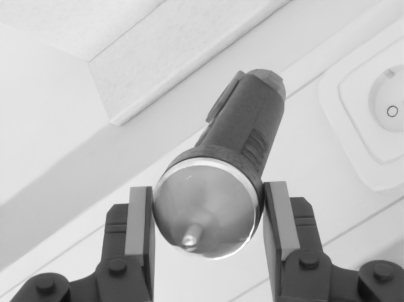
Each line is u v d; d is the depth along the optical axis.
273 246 0.237
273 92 0.341
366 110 0.479
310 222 0.247
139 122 0.662
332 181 0.494
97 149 0.680
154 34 0.649
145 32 0.654
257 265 0.509
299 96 0.517
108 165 0.670
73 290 0.224
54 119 0.713
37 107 0.727
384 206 0.473
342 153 0.494
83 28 0.644
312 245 0.238
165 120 0.649
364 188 0.482
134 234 0.238
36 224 0.700
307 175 0.503
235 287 0.514
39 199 0.704
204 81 0.636
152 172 0.567
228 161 0.246
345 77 0.491
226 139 0.270
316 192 0.498
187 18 0.635
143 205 0.251
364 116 0.478
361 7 0.577
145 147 0.654
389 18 0.495
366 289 0.215
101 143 0.679
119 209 0.256
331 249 0.485
